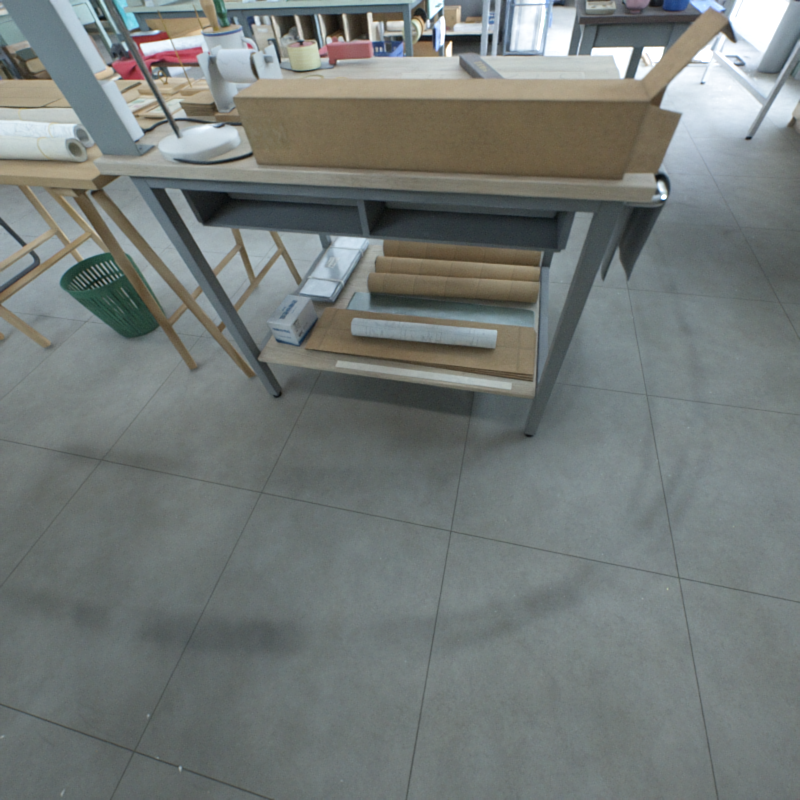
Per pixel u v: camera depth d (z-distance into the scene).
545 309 1.299
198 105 0.832
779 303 1.551
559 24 4.974
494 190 0.603
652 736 0.783
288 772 0.777
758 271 1.683
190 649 0.916
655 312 1.555
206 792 0.765
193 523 1.107
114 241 1.023
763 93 2.434
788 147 2.425
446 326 1.142
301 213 0.902
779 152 2.388
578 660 0.866
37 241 1.690
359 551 1.036
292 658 0.895
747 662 0.849
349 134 0.596
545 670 0.858
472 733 0.799
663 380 1.341
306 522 1.092
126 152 0.720
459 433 1.249
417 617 0.934
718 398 1.283
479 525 1.063
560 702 0.823
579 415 1.269
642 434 1.213
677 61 0.477
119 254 1.052
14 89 1.222
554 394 1.327
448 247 1.394
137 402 1.396
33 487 1.204
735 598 0.925
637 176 0.573
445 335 1.129
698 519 1.044
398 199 0.679
